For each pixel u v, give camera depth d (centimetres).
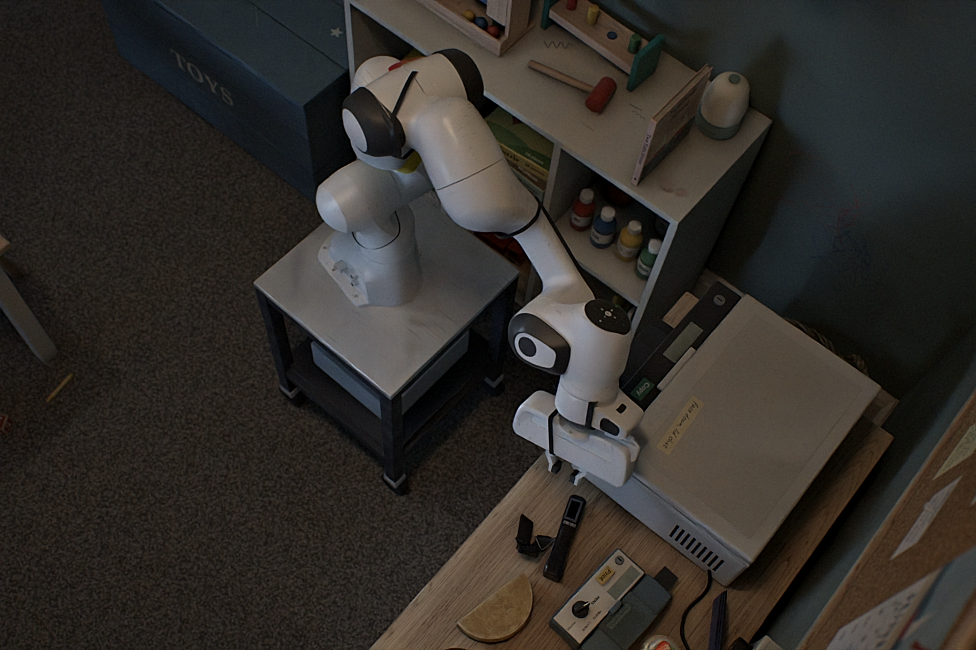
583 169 238.8
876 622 103.2
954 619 79.9
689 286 273.0
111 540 248.8
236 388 268.2
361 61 250.7
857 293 243.5
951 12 178.1
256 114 275.7
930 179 206.0
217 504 254.2
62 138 300.2
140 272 281.9
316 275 216.3
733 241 260.5
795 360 177.9
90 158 297.6
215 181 296.5
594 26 220.7
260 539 250.9
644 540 179.5
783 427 172.1
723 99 207.6
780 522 164.9
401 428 224.5
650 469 167.6
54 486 253.9
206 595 244.2
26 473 255.0
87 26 319.4
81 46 315.7
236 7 264.1
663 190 210.4
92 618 240.4
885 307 240.5
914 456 169.6
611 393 154.3
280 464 259.7
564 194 239.2
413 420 243.3
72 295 277.6
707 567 174.6
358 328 211.3
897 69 193.3
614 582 171.2
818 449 170.8
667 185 211.0
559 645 170.7
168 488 255.3
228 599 244.1
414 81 151.1
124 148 299.8
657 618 173.6
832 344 249.6
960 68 184.4
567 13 221.9
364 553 250.8
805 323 264.4
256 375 270.2
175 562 247.3
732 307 184.4
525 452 264.8
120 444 259.7
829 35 198.0
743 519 164.6
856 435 190.6
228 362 271.4
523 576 172.4
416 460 262.2
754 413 173.0
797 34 202.9
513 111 218.0
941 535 104.7
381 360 208.4
